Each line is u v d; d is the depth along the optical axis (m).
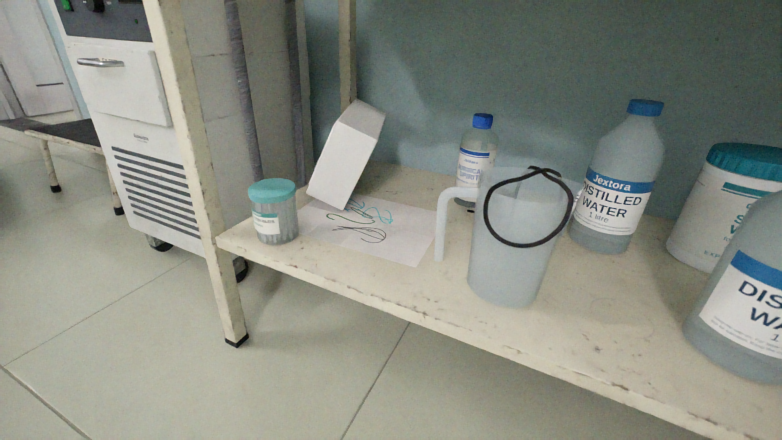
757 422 0.317
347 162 0.602
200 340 0.688
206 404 0.574
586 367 0.361
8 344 0.674
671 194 0.673
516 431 0.547
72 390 0.592
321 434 0.536
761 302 0.324
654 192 0.684
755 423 0.317
